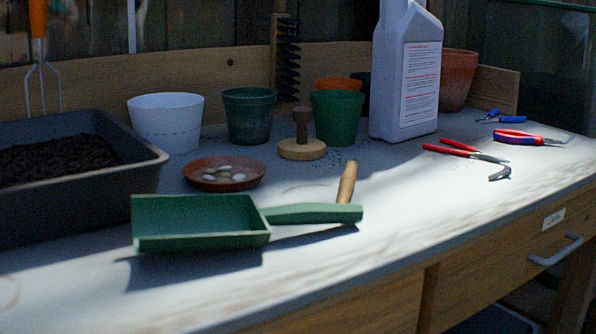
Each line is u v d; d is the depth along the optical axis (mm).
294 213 505
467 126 982
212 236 449
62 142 686
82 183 480
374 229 540
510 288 674
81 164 614
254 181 641
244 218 524
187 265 459
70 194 477
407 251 493
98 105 820
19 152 647
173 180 668
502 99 1086
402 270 494
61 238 495
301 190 645
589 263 918
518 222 610
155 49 937
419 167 738
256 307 399
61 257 457
